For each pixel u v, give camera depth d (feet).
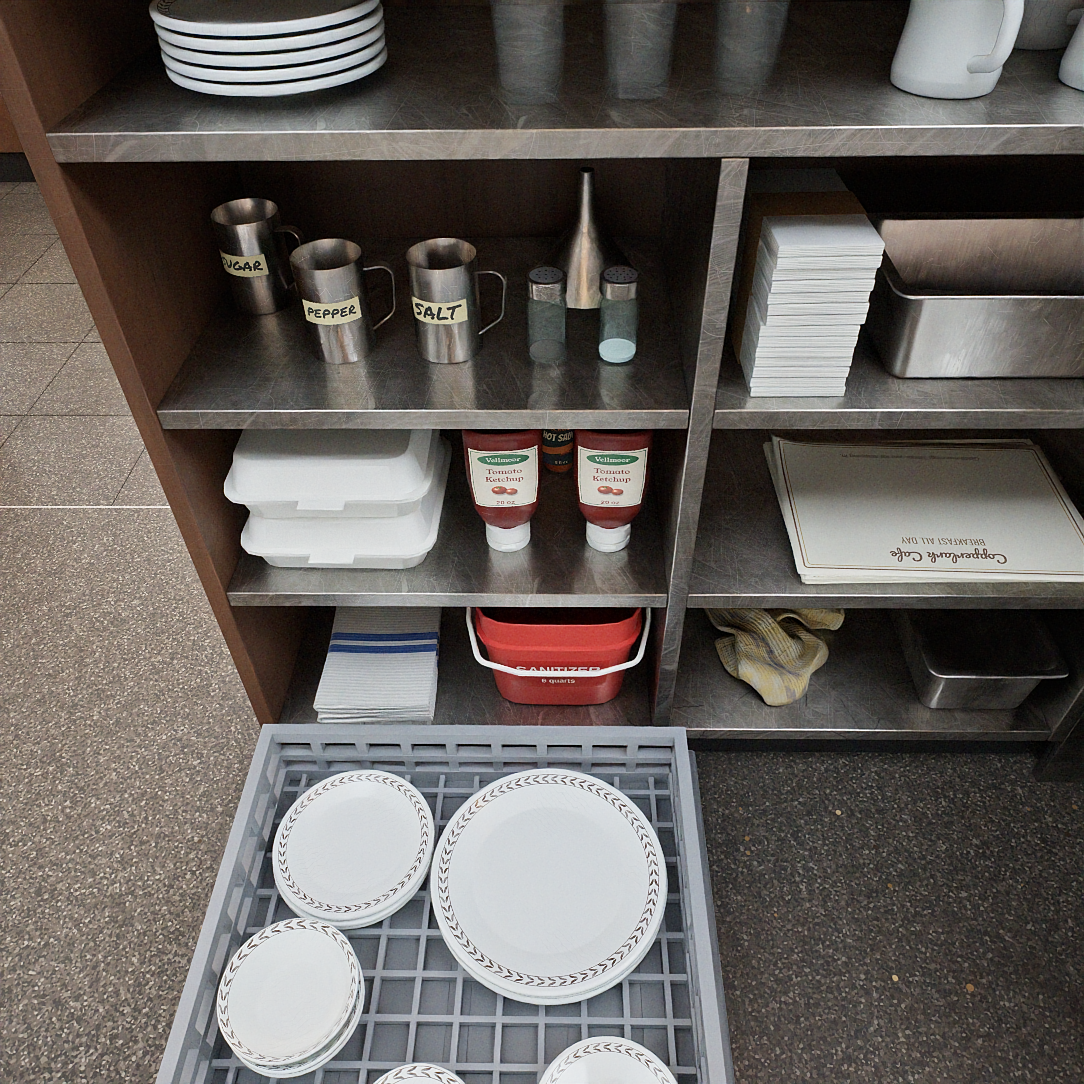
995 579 3.241
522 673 3.629
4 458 5.944
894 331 2.689
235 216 3.090
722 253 2.322
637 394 2.740
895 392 2.728
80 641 4.757
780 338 2.578
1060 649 3.728
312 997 2.806
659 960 3.072
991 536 3.372
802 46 2.590
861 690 3.964
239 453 3.049
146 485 5.716
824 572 3.245
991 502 3.515
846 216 2.508
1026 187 3.397
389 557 3.228
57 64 2.192
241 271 3.022
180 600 4.966
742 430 3.968
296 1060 2.582
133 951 3.559
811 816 3.948
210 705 4.437
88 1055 3.285
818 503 3.526
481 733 3.379
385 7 3.003
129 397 2.668
